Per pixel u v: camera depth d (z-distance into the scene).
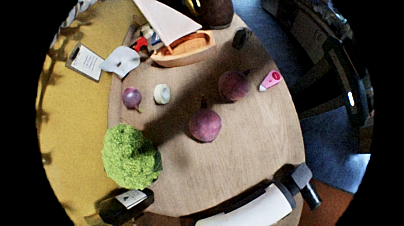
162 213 0.247
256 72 0.277
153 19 0.175
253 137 0.249
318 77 0.330
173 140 0.286
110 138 0.175
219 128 0.219
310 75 0.393
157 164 0.218
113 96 0.325
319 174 0.734
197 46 0.304
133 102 0.285
